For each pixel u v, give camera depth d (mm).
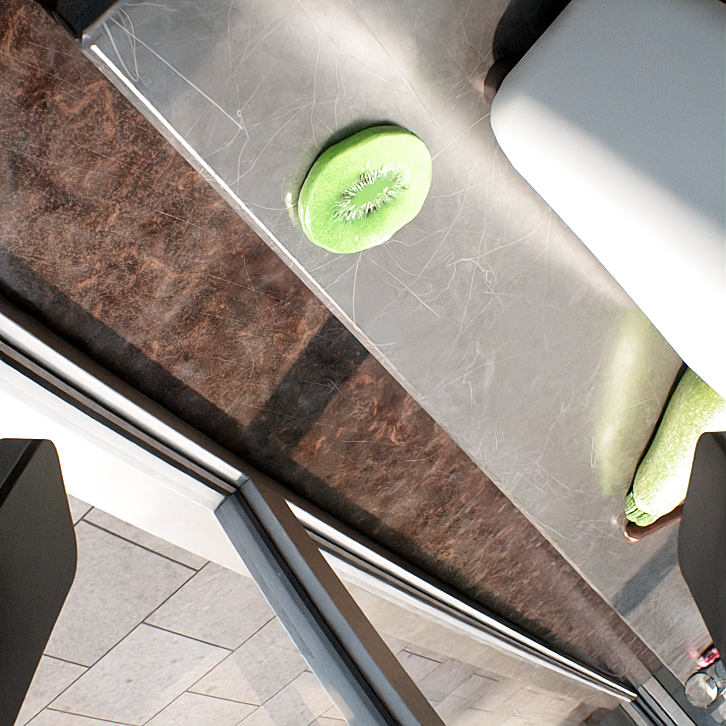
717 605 95
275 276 957
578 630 2604
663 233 205
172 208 823
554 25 242
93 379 848
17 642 88
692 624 1128
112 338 881
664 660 1192
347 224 269
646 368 472
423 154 268
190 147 228
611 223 222
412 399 1252
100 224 787
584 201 228
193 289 903
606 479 542
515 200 317
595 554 629
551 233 342
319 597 971
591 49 228
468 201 303
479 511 1608
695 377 481
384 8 231
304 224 261
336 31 228
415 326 331
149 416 925
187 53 208
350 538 1327
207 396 1016
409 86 255
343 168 254
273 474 1182
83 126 710
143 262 844
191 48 207
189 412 1016
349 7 225
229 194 247
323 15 222
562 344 401
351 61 238
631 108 215
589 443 490
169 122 219
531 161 242
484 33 256
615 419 490
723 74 200
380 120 258
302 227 265
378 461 1306
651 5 219
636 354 453
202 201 838
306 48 227
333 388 1137
